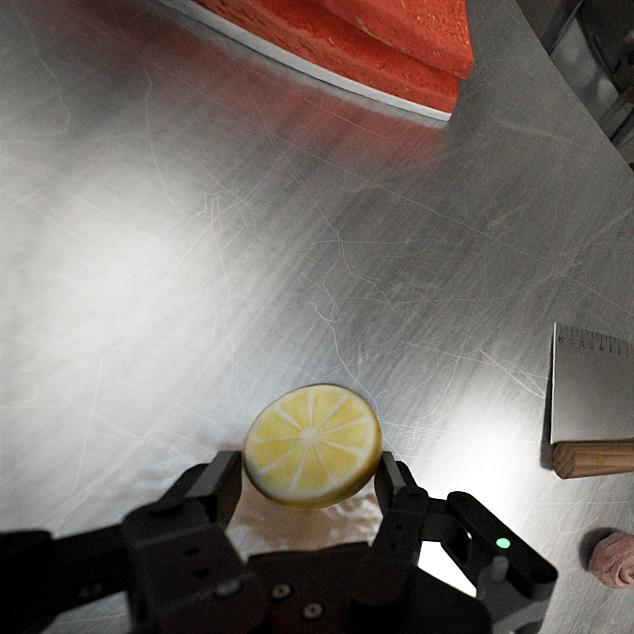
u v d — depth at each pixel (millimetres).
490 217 203
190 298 124
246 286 134
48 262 108
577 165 243
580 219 246
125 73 116
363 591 67
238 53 131
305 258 147
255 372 138
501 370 214
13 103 106
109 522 116
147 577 60
